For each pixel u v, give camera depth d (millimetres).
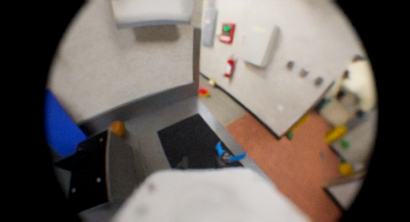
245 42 1151
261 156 1236
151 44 284
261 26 848
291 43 776
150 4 157
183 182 56
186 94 549
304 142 1463
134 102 372
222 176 65
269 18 813
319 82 668
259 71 1345
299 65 816
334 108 1808
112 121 339
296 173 1023
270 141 1439
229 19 1291
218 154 348
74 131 192
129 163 232
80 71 157
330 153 1252
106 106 302
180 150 340
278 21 752
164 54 345
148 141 346
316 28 470
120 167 178
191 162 314
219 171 74
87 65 167
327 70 564
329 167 1018
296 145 1403
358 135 734
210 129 428
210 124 454
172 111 485
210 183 57
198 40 384
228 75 1811
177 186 50
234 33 1376
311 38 565
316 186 823
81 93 193
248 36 1064
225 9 1225
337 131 1257
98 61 190
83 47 128
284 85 1090
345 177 512
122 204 162
